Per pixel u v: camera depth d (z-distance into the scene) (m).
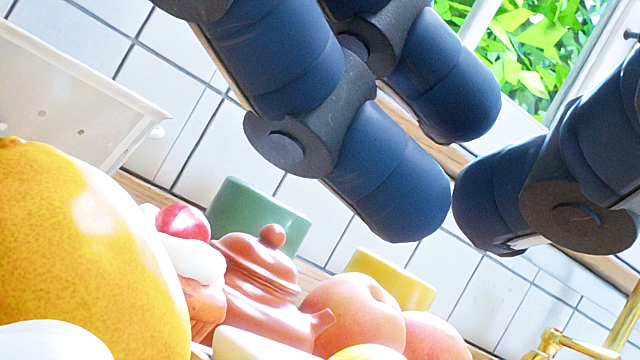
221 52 0.132
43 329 0.197
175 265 0.384
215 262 0.397
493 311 1.136
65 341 0.195
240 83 0.136
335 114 0.141
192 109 0.839
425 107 0.159
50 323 0.202
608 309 1.279
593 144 0.129
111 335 0.237
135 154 0.821
